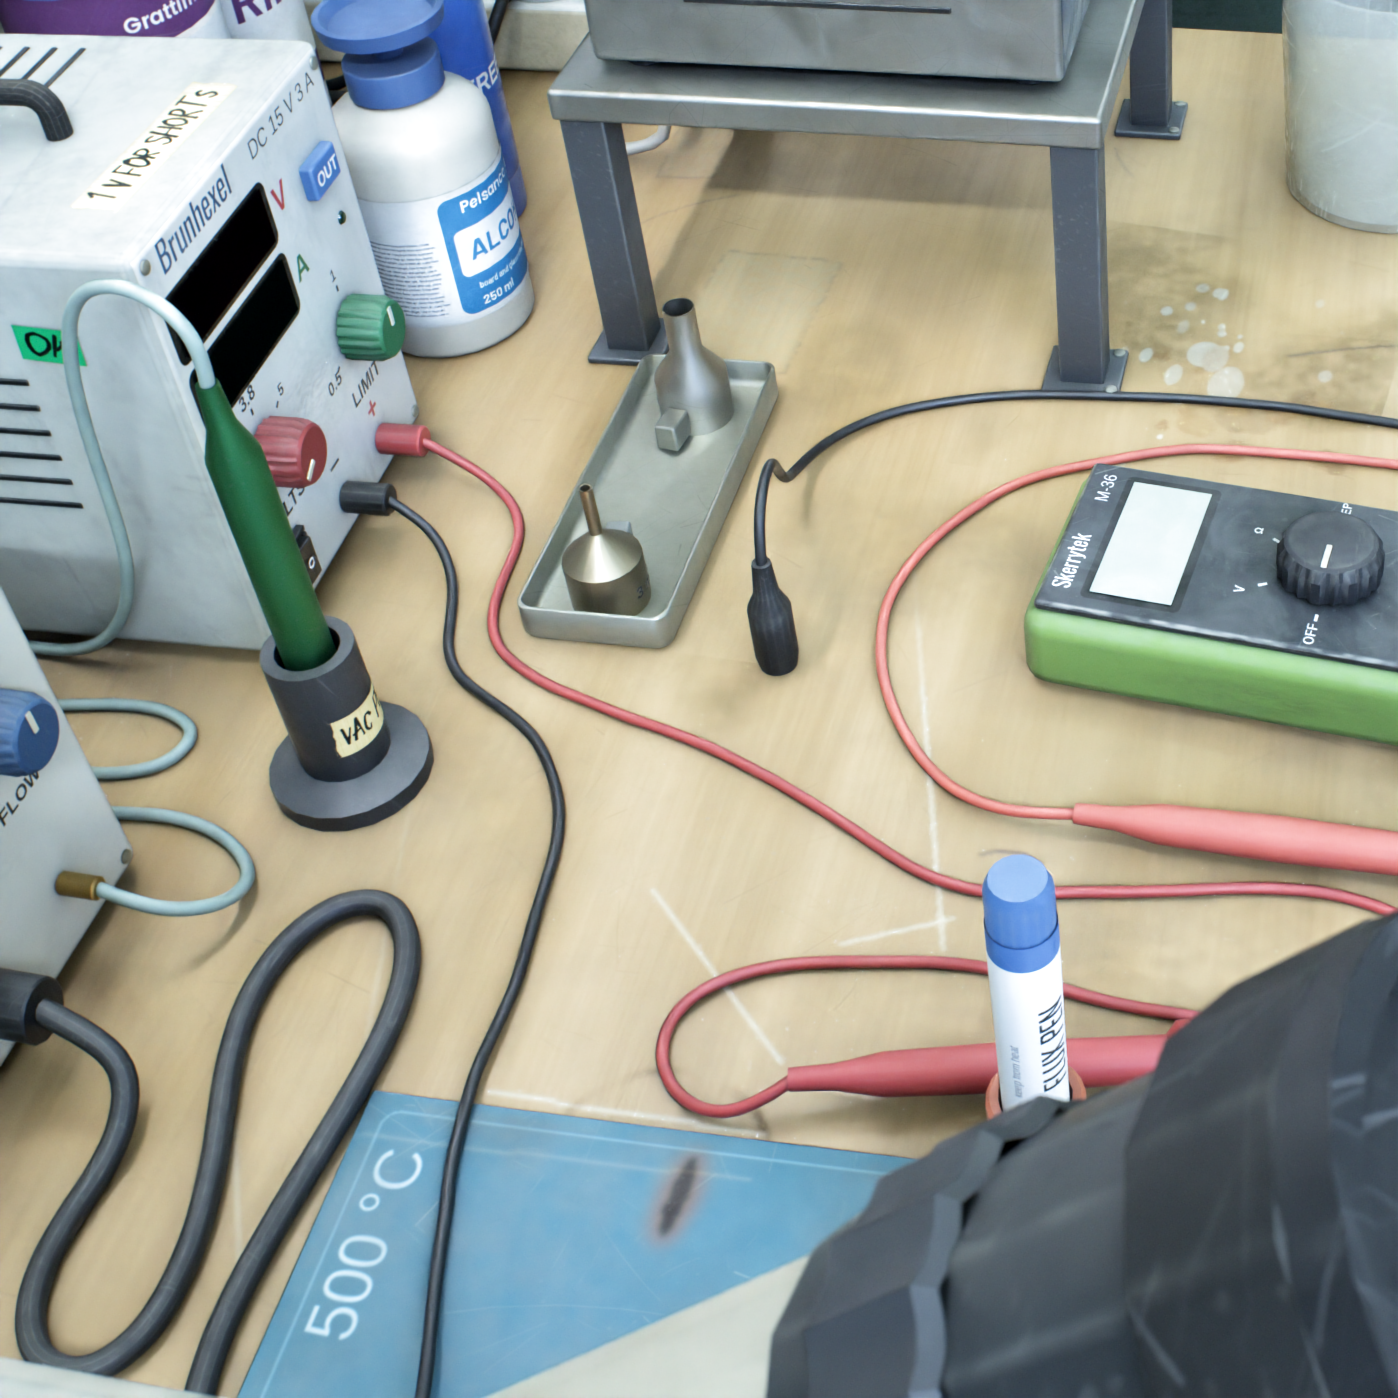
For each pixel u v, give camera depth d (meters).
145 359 0.577
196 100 0.617
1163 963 0.568
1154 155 0.874
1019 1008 0.428
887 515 0.708
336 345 0.676
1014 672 0.651
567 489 0.721
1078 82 0.697
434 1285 0.493
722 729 0.636
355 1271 0.500
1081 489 0.672
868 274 0.814
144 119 0.611
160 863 0.599
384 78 0.712
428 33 0.709
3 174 0.590
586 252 0.830
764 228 0.839
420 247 0.743
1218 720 0.635
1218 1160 0.102
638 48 0.699
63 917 0.561
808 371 0.768
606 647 0.663
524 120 0.908
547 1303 0.494
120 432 0.597
